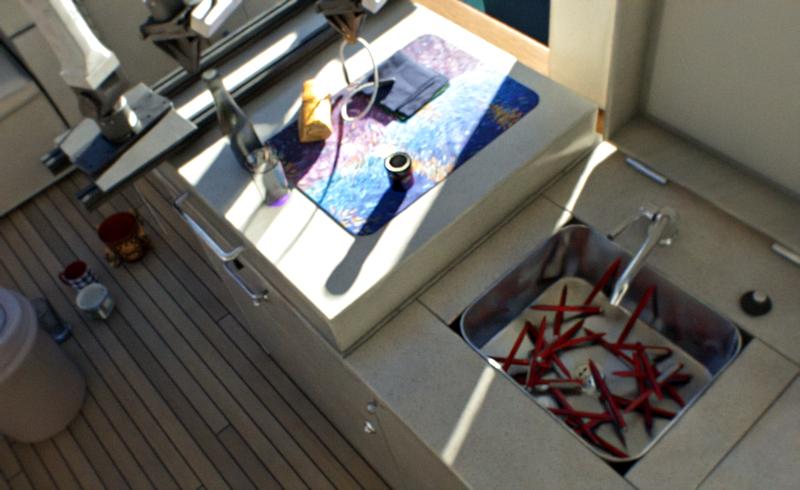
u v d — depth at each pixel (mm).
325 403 1837
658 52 1172
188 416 2121
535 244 1206
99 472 2056
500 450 1011
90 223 2634
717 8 1032
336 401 1645
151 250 2466
